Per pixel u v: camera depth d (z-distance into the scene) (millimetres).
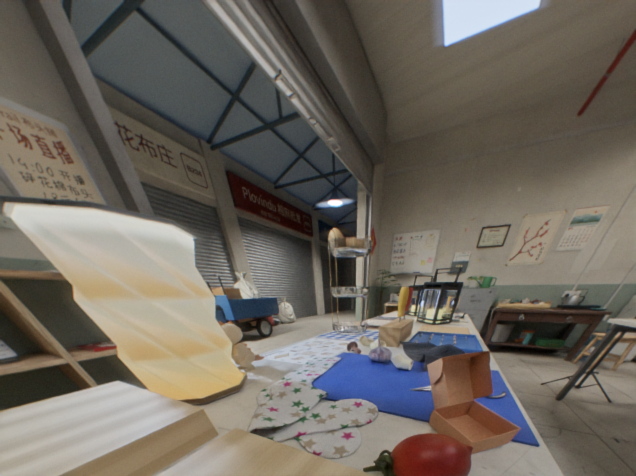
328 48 1276
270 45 1089
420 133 2451
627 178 2095
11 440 174
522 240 2630
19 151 611
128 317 235
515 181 2391
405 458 158
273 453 180
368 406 297
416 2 1344
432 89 1920
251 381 397
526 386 1988
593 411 1570
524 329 3140
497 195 2505
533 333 2818
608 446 1214
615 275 2483
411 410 292
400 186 2808
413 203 2851
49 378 769
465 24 1429
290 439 240
